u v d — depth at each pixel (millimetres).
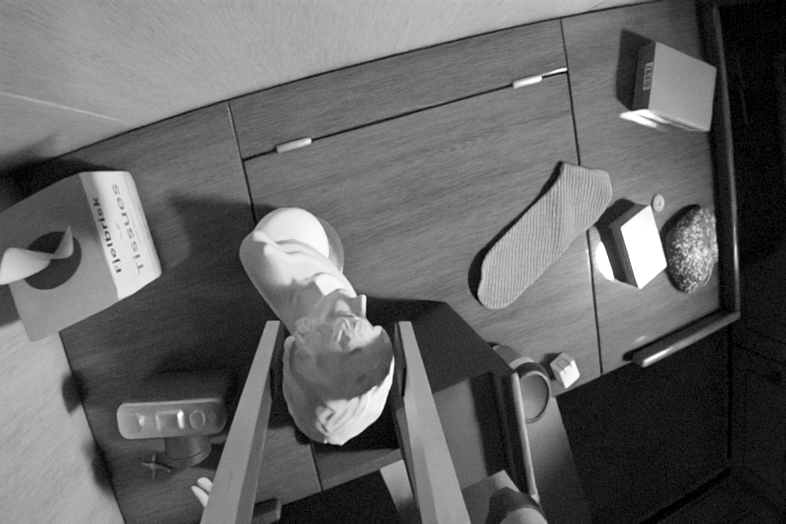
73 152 478
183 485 554
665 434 1682
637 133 627
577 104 602
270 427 569
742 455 1611
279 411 569
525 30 573
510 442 384
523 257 608
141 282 452
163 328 525
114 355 516
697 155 656
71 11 197
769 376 1430
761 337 1445
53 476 429
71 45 233
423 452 150
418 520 839
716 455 1770
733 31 806
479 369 396
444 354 447
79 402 513
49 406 452
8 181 448
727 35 804
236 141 518
